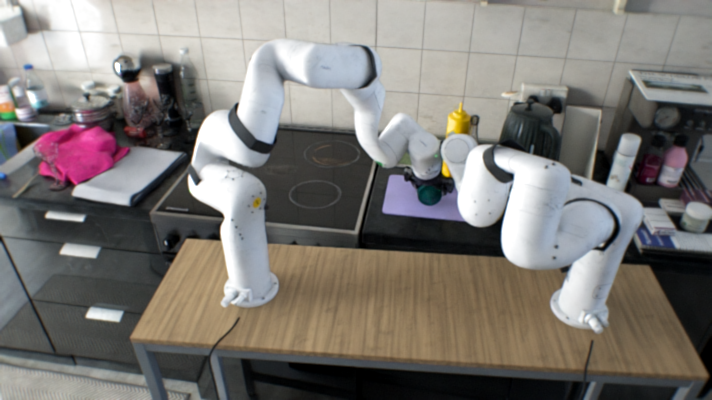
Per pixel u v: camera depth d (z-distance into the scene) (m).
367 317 1.175
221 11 1.774
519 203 0.822
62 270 1.760
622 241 1.024
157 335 1.122
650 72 1.559
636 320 1.175
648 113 1.489
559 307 1.193
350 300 1.218
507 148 0.892
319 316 1.175
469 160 0.915
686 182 1.566
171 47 1.873
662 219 1.416
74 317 1.894
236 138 1.035
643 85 1.473
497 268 1.317
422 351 1.097
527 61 1.722
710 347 1.625
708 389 1.714
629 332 1.145
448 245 1.433
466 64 1.757
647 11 1.590
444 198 1.587
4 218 1.662
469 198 0.914
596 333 1.142
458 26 1.691
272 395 1.899
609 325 1.162
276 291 1.229
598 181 1.689
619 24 1.616
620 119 1.688
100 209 1.544
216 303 1.204
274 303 1.206
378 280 1.275
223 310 1.186
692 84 1.487
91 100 1.873
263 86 1.017
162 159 1.725
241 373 2.024
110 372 2.148
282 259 1.335
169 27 1.832
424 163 1.282
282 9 1.741
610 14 1.603
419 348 1.103
